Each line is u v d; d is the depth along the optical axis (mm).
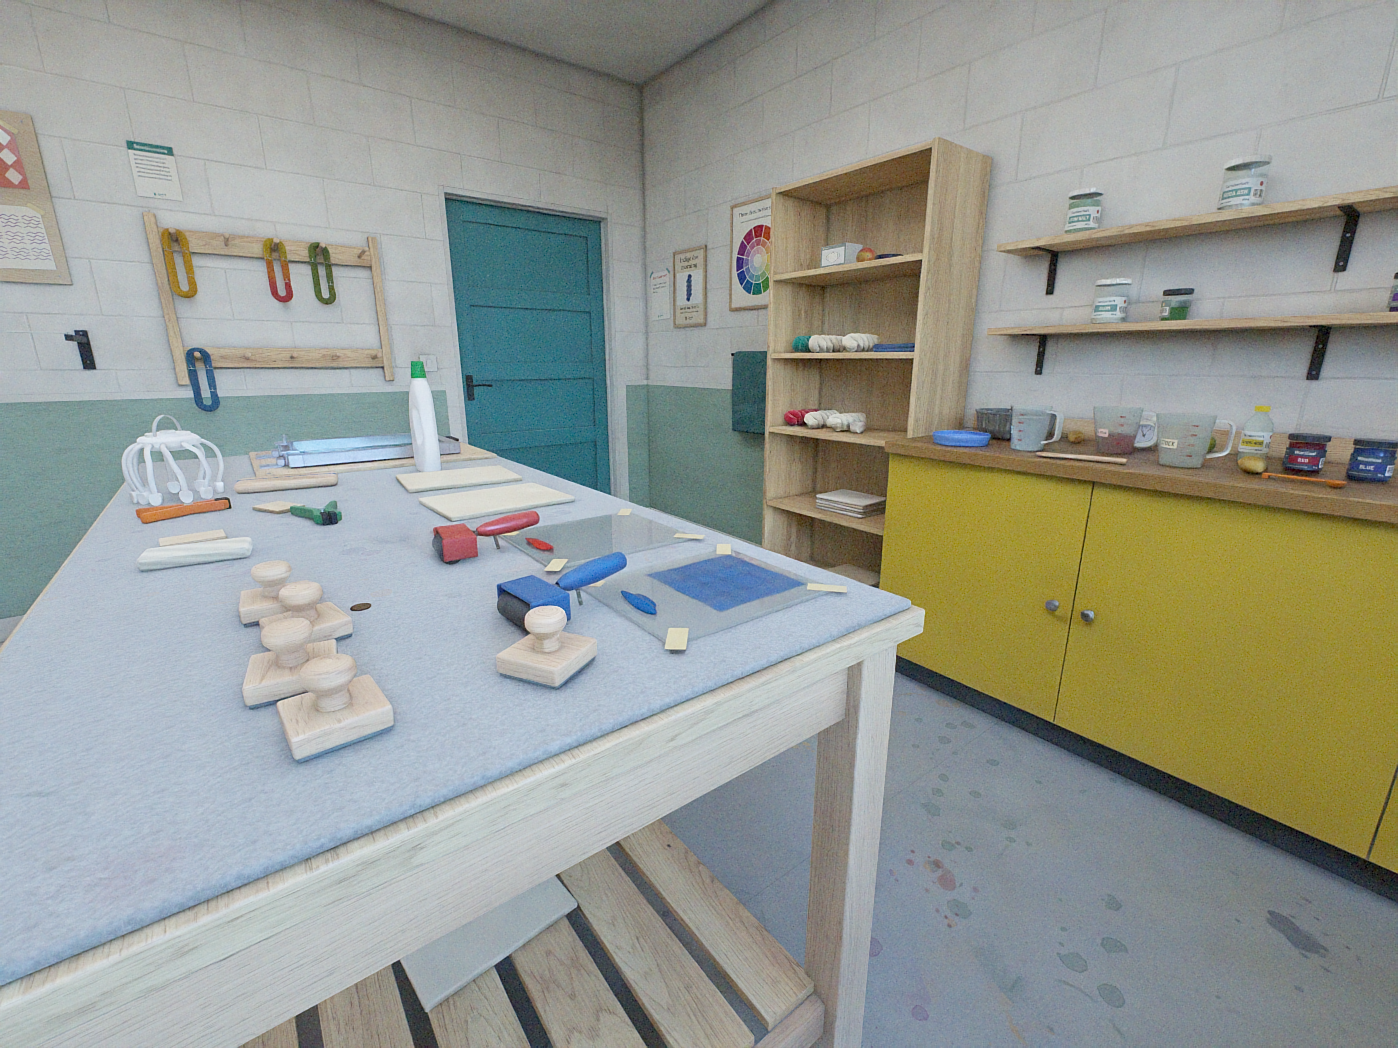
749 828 1560
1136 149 1903
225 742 479
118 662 605
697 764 634
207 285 2762
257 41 2702
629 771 578
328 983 441
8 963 305
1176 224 1713
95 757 461
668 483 4279
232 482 1483
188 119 2617
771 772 1771
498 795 441
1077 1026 1098
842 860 835
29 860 366
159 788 428
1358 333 1594
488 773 447
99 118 2460
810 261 2839
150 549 891
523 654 573
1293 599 1354
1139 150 1897
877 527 2500
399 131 3094
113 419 2660
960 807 1633
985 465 1829
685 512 4168
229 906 349
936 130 2392
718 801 1655
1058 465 1666
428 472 1550
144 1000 372
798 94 2888
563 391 4017
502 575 848
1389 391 1567
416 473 1537
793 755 1847
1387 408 1574
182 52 2566
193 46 2582
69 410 2572
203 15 2582
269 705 530
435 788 428
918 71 2413
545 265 3778
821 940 897
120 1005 325
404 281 3242
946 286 2226
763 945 986
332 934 435
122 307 2609
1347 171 1566
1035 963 1212
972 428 2463
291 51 2778
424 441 1570
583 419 4147
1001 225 2255
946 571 2027
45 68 2349
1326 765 1353
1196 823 1578
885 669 783
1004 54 2158
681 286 3807
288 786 430
